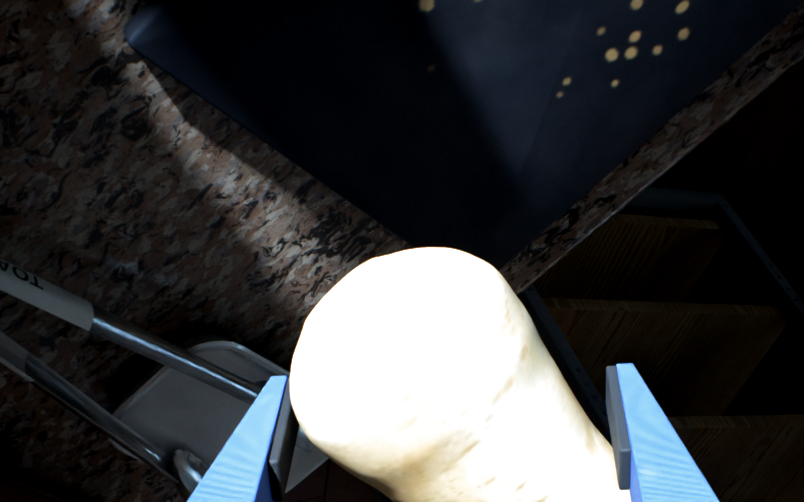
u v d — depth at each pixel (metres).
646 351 2.026
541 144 0.666
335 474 2.395
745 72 0.698
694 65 0.667
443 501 0.261
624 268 2.173
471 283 0.249
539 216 0.704
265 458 0.249
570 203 0.705
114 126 0.578
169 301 0.663
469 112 0.633
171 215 0.624
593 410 1.713
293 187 0.640
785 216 2.341
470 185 0.668
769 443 1.912
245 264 0.664
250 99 0.581
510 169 0.671
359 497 2.474
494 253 0.711
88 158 0.585
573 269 2.127
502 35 0.608
